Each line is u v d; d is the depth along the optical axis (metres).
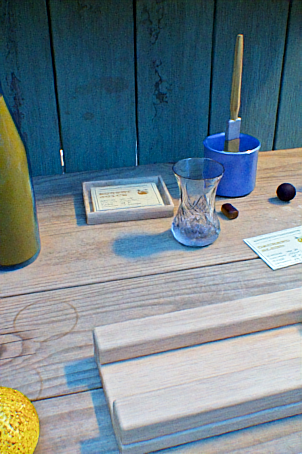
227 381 0.398
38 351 0.476
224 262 0.598
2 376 0.451
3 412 0.372
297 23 0.783
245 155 0.700
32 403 0.424
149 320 0.459
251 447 0.388
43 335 0.494
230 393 0.388
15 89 0.730
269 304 0.476
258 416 0.398
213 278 0.570
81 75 0.743
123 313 0.521
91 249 0.620
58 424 0.407
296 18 0.779
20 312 0.523
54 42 0.713
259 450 0.386
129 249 0.619
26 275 0.576
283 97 0.837
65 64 0.730
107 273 0.578
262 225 0.665
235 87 0.684
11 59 0.710
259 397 0.388
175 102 0.797
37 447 0.389
